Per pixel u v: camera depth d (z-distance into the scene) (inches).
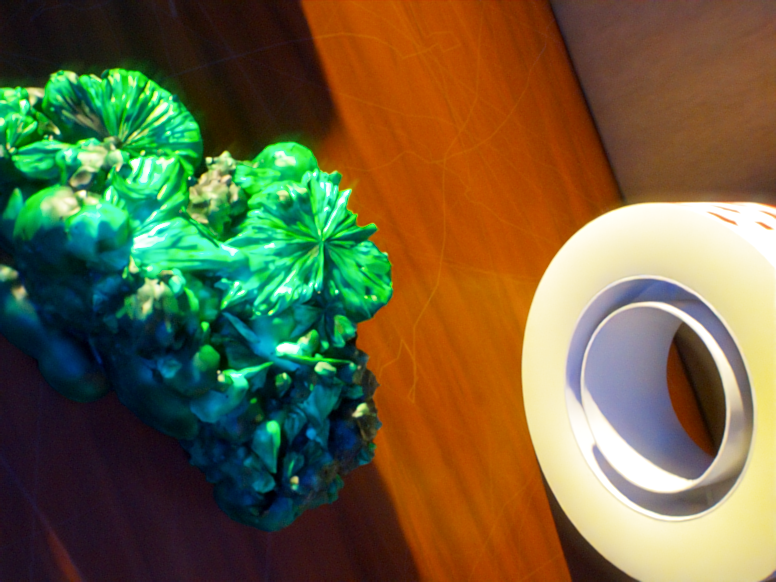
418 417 5.32
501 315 5.79
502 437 5.62
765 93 5.32
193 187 4.07
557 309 5.42
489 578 5.38
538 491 5.69
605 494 5.16
